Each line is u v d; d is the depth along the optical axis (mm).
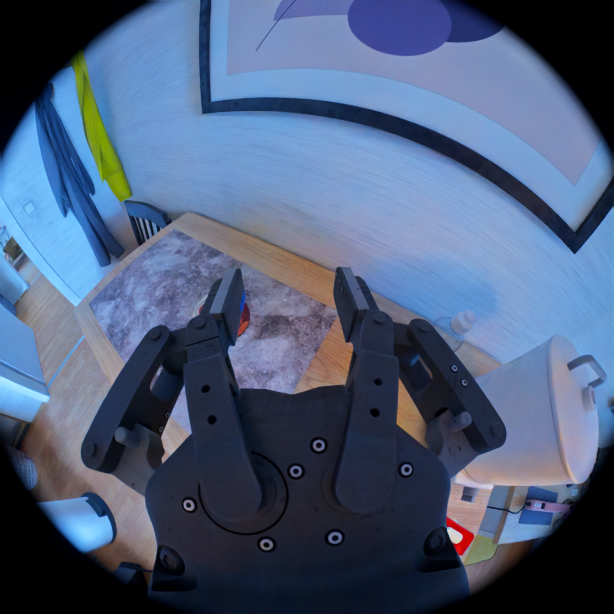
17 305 887
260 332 330
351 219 338
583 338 163
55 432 518
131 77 212
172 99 264
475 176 179
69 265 713
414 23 64
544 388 92
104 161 460
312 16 91
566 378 82
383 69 130
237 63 172
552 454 56
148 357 55
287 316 354
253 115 258
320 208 353
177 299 346
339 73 154
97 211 745
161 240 442
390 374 52
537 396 96
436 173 210
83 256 796
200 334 66
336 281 112
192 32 123
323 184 313
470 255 259
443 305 356
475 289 291
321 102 192
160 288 356
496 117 104
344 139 239
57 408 625
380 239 337
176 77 215
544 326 227
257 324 338
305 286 398
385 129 187
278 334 332
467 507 159
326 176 299
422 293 367
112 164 498
